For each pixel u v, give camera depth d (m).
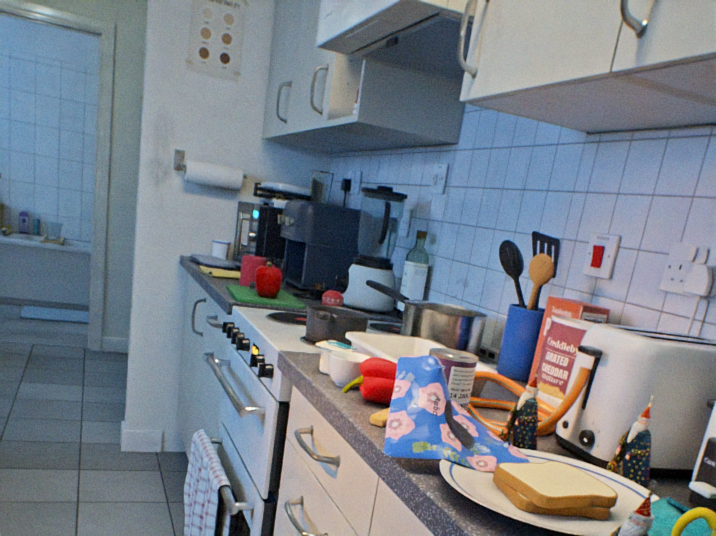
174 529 2.580
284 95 2.653
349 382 1.188
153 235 2.990
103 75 4.448
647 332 1.045
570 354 1.155
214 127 2.933
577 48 1.042
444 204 2.090
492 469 0.866
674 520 0.725
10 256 5.909
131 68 4.496
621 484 0.868
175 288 3.091
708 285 1.151
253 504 1.598
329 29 1.702
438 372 0.903
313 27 2.327
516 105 1.318
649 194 1.322
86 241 6.684
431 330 1.620
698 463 0.860
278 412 1.493
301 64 2.448
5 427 3.288
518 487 0.773
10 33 5.976
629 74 0.967
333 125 2.097
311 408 1.328
